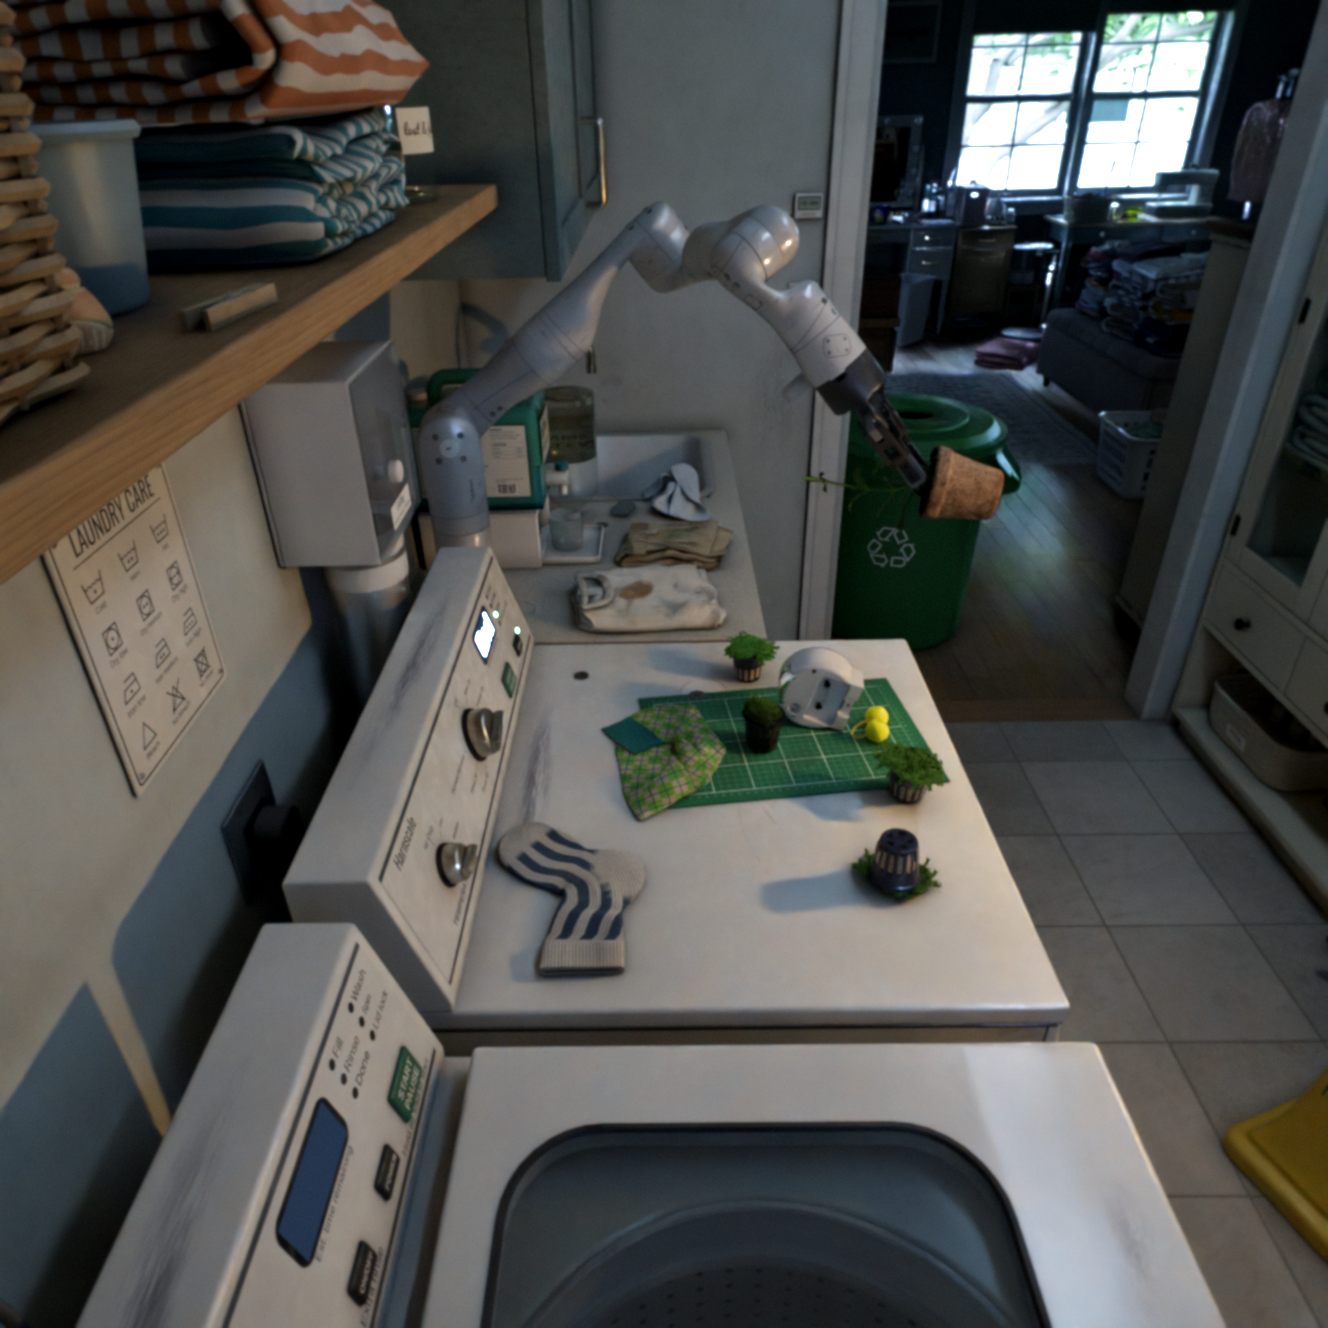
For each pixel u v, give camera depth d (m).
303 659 1.218
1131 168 7.069
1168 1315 0.635
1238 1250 1.557
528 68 1.091
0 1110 0.655
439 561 1.347
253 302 0.495
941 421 2.921
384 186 0.826
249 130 0.606
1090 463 4.703
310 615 1.244
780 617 2.660
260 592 1.091
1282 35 6.563
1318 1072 1.829
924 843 1.074
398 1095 0.747
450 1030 0.904
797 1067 0.800
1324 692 2.112
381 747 0.968
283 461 1.072
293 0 0.589
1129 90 6.841
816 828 1.099
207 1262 0.545
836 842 1.078
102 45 0.559
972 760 2.683
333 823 0.869
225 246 0.608
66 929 0.730
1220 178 7.024
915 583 3.036
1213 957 2.071
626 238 1.336
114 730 0.790
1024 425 5.218
